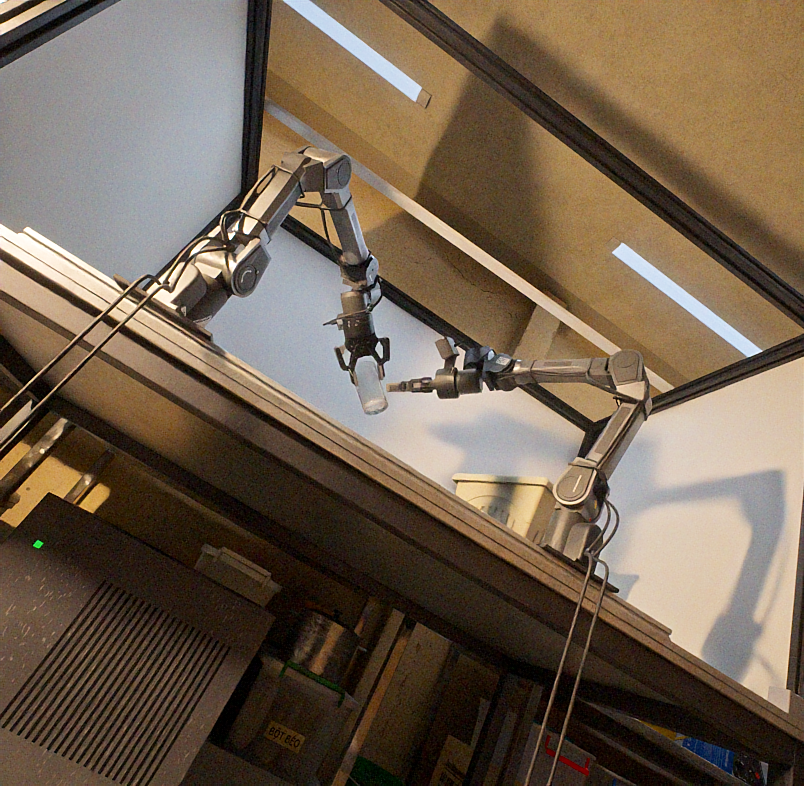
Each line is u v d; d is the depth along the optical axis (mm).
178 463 1330
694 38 1744
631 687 1021
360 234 1034
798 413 1169
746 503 1152
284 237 1768
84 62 852
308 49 2427
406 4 1006
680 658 725
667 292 2599
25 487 1900
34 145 859
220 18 1099
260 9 1153
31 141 849
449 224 3021
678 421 1551
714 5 1653
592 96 2036
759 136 1891
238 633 730
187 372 617
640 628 716
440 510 667
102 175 1054
